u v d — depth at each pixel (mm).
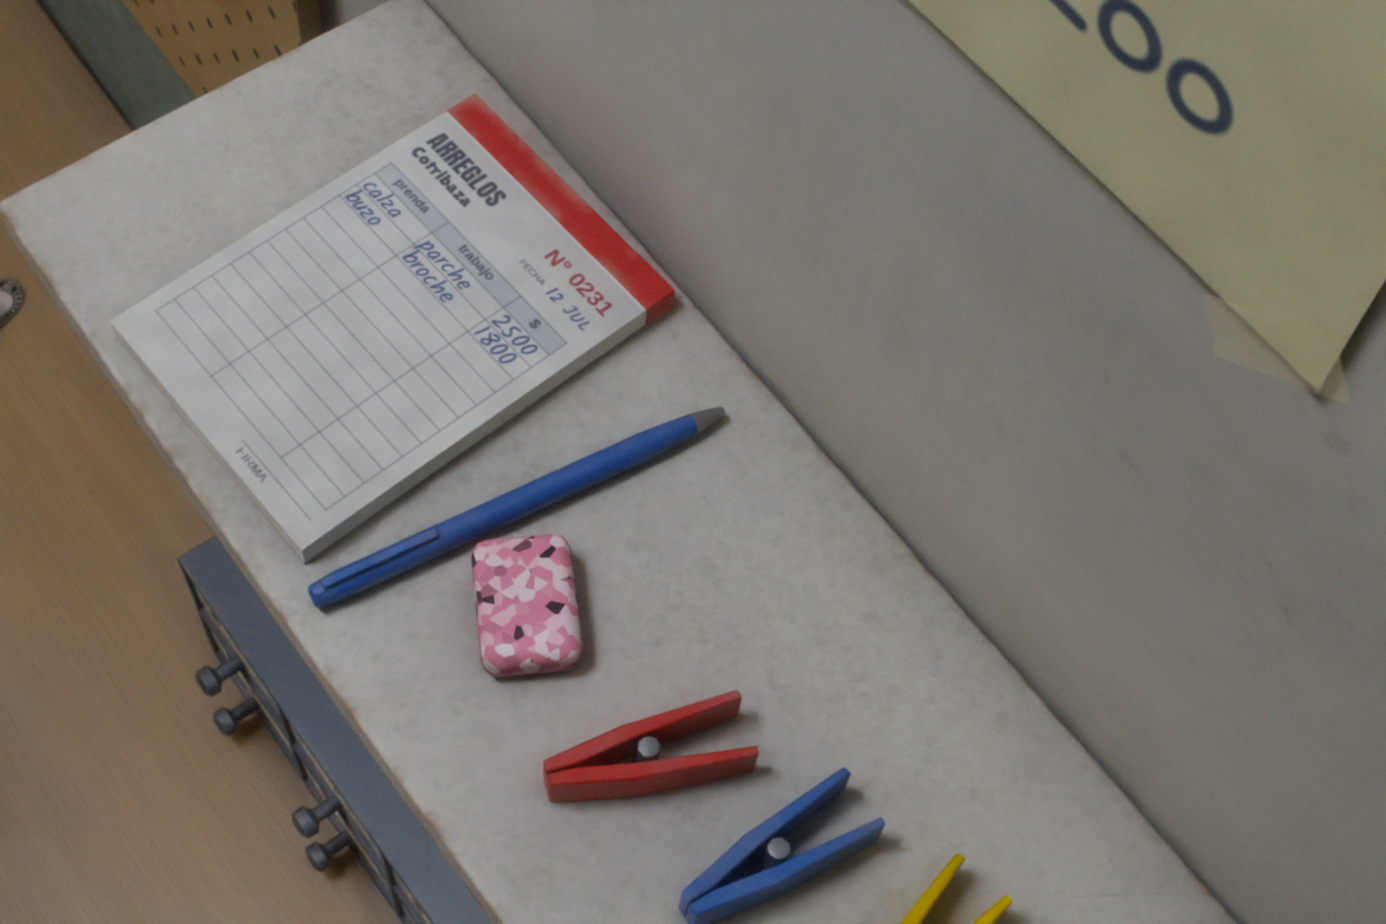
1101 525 494
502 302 611
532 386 597
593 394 609
